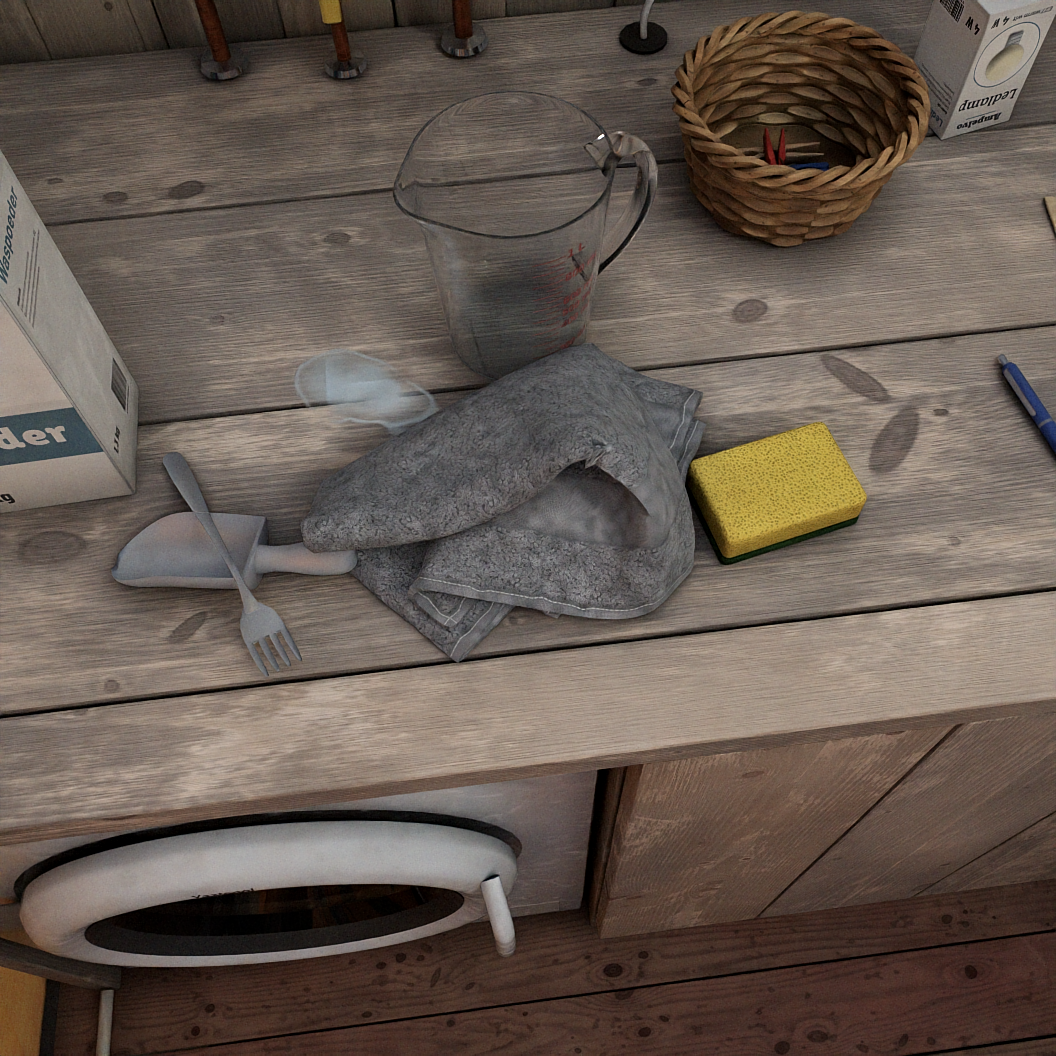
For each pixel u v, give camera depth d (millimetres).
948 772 736
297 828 805
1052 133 817
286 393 707
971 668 603
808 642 612
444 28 894
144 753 587
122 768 583
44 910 840
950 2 756
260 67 873
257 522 642
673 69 862
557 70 864
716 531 626
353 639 618
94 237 782
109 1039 1300
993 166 800
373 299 747
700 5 903
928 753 693
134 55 884
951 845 996
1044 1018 1322
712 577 634
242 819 840
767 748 627
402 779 579
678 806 727
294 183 805
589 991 1347
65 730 595
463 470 612
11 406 577
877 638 613
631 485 578
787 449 641
